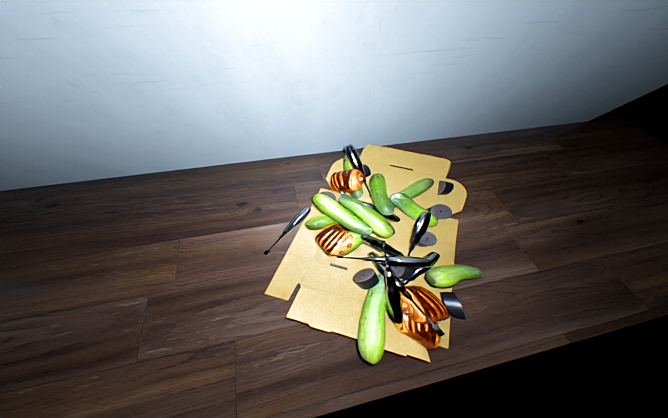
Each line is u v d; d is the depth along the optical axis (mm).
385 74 269
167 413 231
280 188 407
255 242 344
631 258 349
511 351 272
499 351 272
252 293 301
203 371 252
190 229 354
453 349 272
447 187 360
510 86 343
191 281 308
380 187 337
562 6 218
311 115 326
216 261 325
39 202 374
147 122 279
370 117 360
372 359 195
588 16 236
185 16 169
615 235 372
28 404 232
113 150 325
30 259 318
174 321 279
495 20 221
